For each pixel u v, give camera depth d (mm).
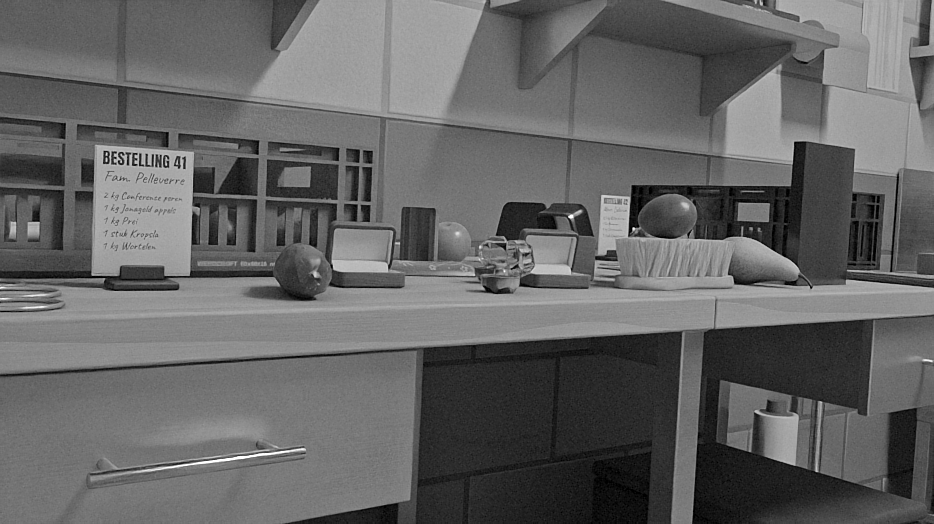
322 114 1536
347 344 781
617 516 1728
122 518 703
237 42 1437
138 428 705
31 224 1187
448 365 1734
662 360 1119
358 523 1636
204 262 991
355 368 818
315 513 804
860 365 1377
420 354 1597
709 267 1196
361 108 1580
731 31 1831
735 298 1101
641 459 1814
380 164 1612
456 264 1200
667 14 1706
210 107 1419
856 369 1381
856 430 2631
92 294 783
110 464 674
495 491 1825
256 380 761
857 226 1756
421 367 1600
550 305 920
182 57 1386
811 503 1580
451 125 1698
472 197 1738
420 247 1303
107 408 690
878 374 1363
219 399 743
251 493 766
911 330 1413
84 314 654
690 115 2098
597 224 1945
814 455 2355
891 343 1380
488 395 1797
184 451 728
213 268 997
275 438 775
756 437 2120
